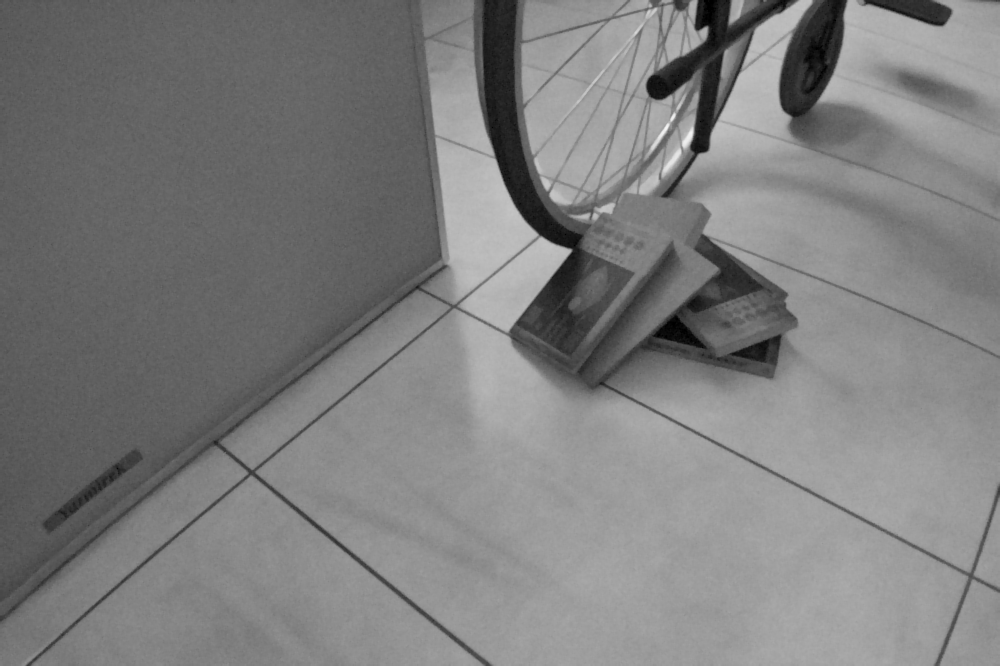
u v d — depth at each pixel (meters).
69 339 0.539
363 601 0.587
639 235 0.764
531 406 0.730
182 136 0.549
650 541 0.614
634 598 0.578
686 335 0.772
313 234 0.703
